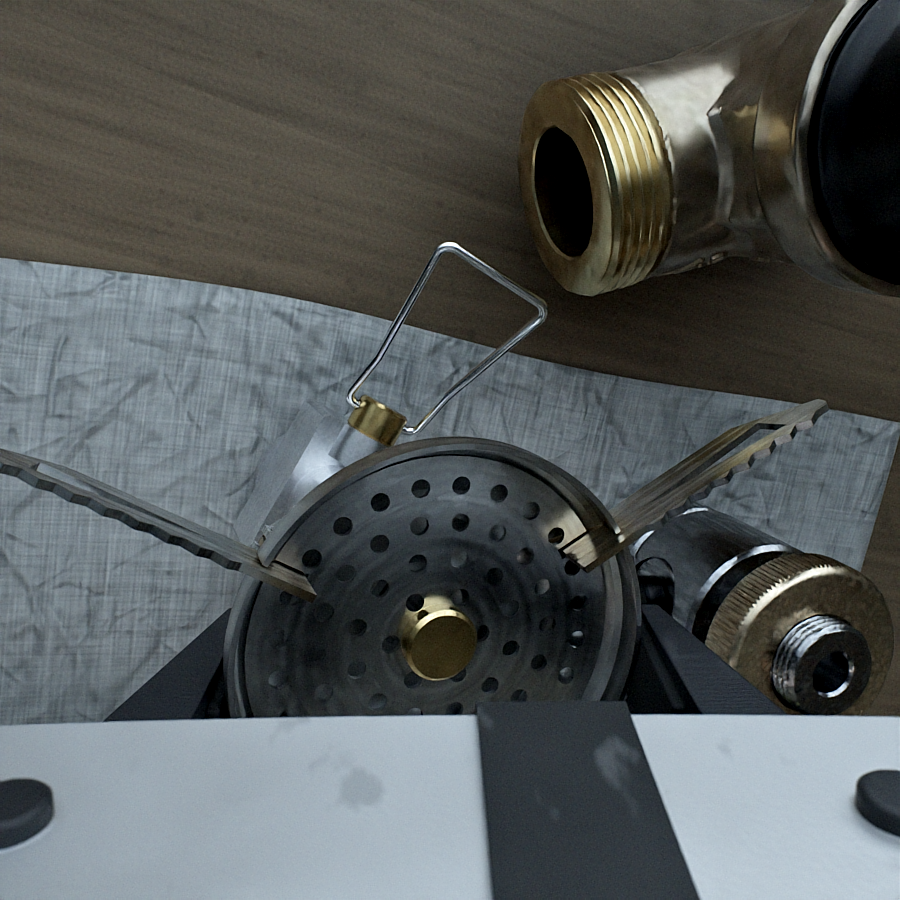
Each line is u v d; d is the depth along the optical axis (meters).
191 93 0.203
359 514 0.140
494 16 0.221
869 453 0.284
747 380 0.265
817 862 0.068
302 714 0.144
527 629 0.154
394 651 0.147
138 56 0.199
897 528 0.295
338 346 0.225
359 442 0.204
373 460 0.135
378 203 0.221
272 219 0.214
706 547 0.222
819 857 0.069
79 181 0.200
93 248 0.204
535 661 0.162
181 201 0.207
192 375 0.215
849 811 0.074
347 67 0.212
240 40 0.204
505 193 0.231
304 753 0.080
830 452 0.279
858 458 0.283
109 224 0.204
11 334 0.202
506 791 0.074
